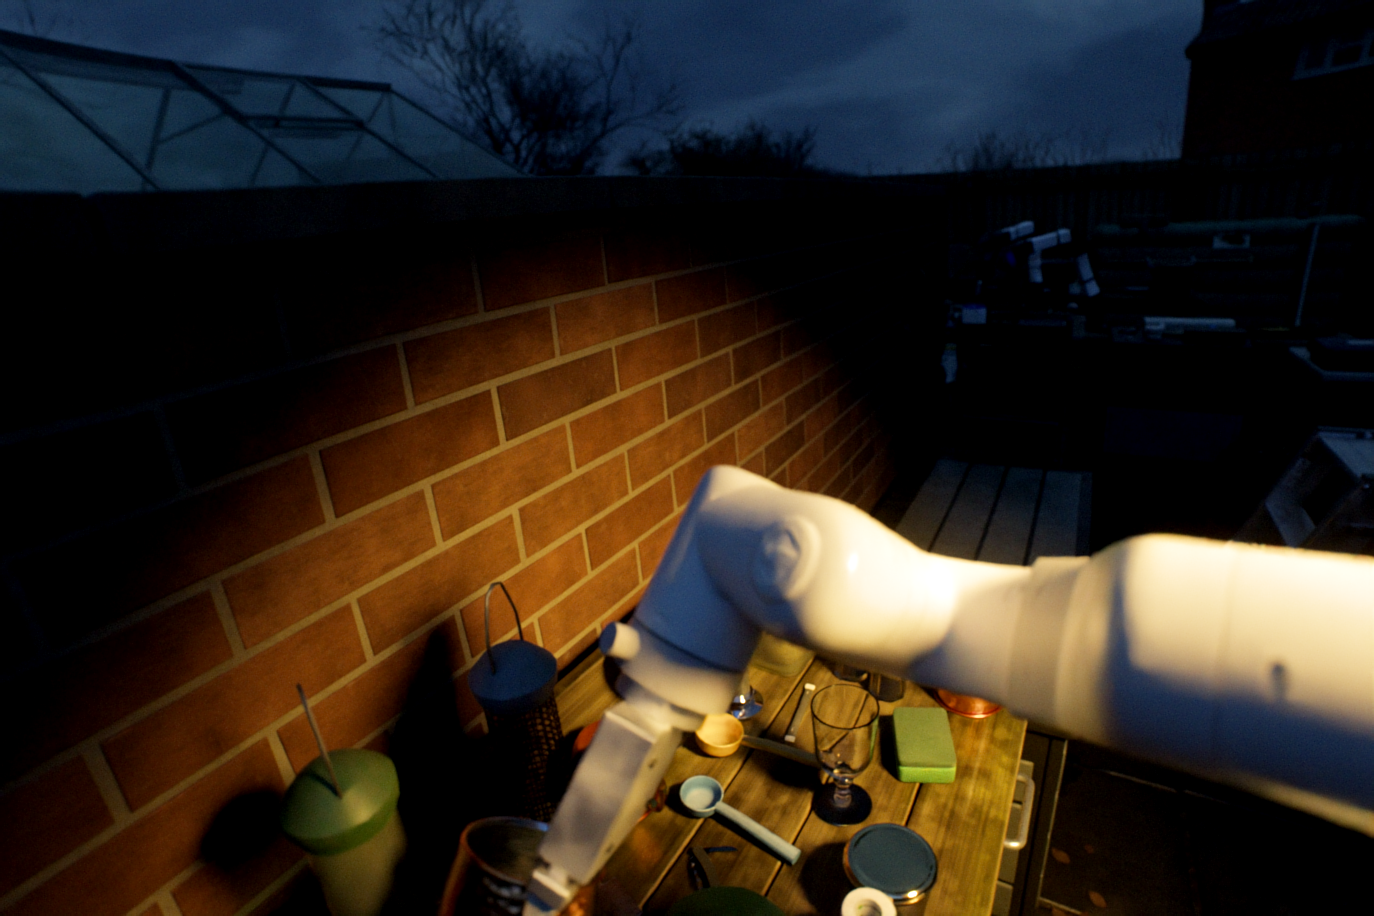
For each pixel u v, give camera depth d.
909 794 0.720
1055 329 2.377
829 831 0.685
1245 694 0.194
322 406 0.578
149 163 3.396
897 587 0.320
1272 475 2.061
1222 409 2.669
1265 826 1.465
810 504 0.328
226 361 0.502
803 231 1.465
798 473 1.562
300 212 0.516
